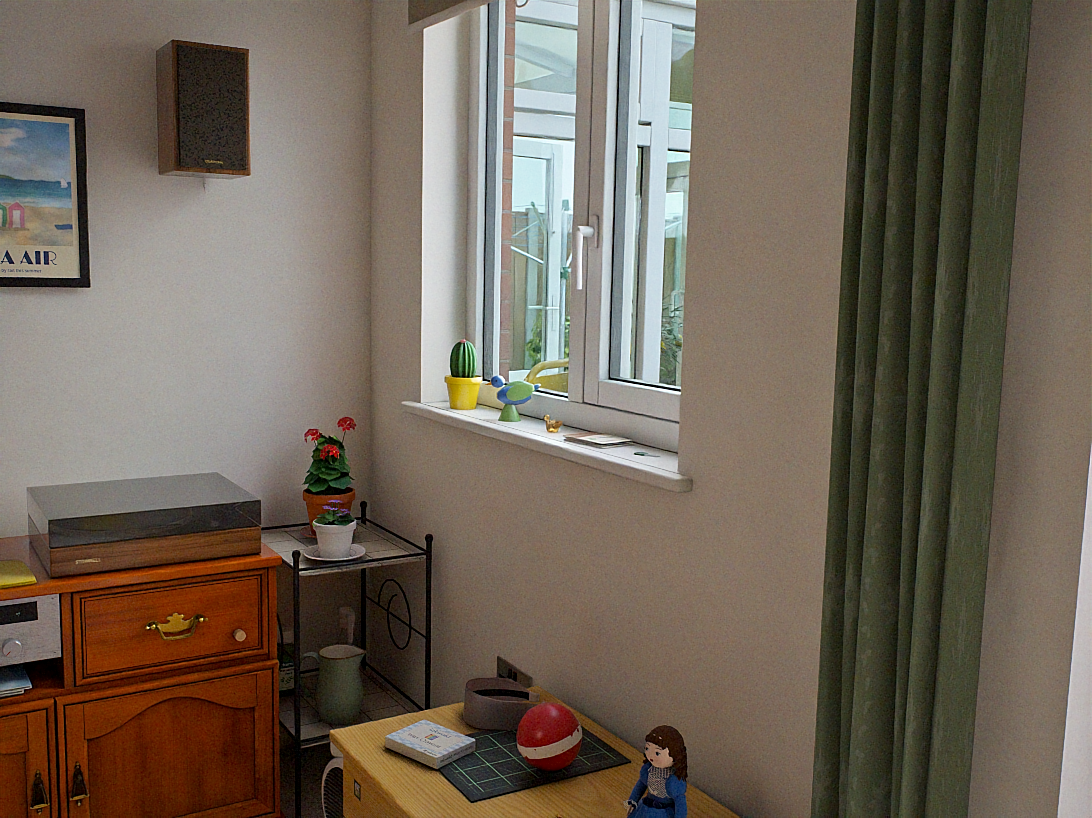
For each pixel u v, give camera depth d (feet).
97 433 8.349
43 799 6.925
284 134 8.823
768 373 5.250
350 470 9.497
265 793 7.730
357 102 9.114
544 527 7.109
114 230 8.231
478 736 6.227
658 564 6.077
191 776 7.450
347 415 9.418
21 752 6.846
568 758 5.704
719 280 5.519
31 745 6.851
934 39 3.931
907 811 4.240
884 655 4.345
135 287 8.362
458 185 8.569
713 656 5.710
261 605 7.612
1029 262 4.038
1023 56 3.696
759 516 5.355
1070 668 3.980
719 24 5.422
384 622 9.500
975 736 4.346
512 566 7.500
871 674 4.332
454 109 8.469
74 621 6.953
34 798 6.863
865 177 4.155
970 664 4.002
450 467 8.242
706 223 5.582
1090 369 3.856
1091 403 3.859
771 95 5.137
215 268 8.665
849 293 4.312
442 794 5.554
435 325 8.616
